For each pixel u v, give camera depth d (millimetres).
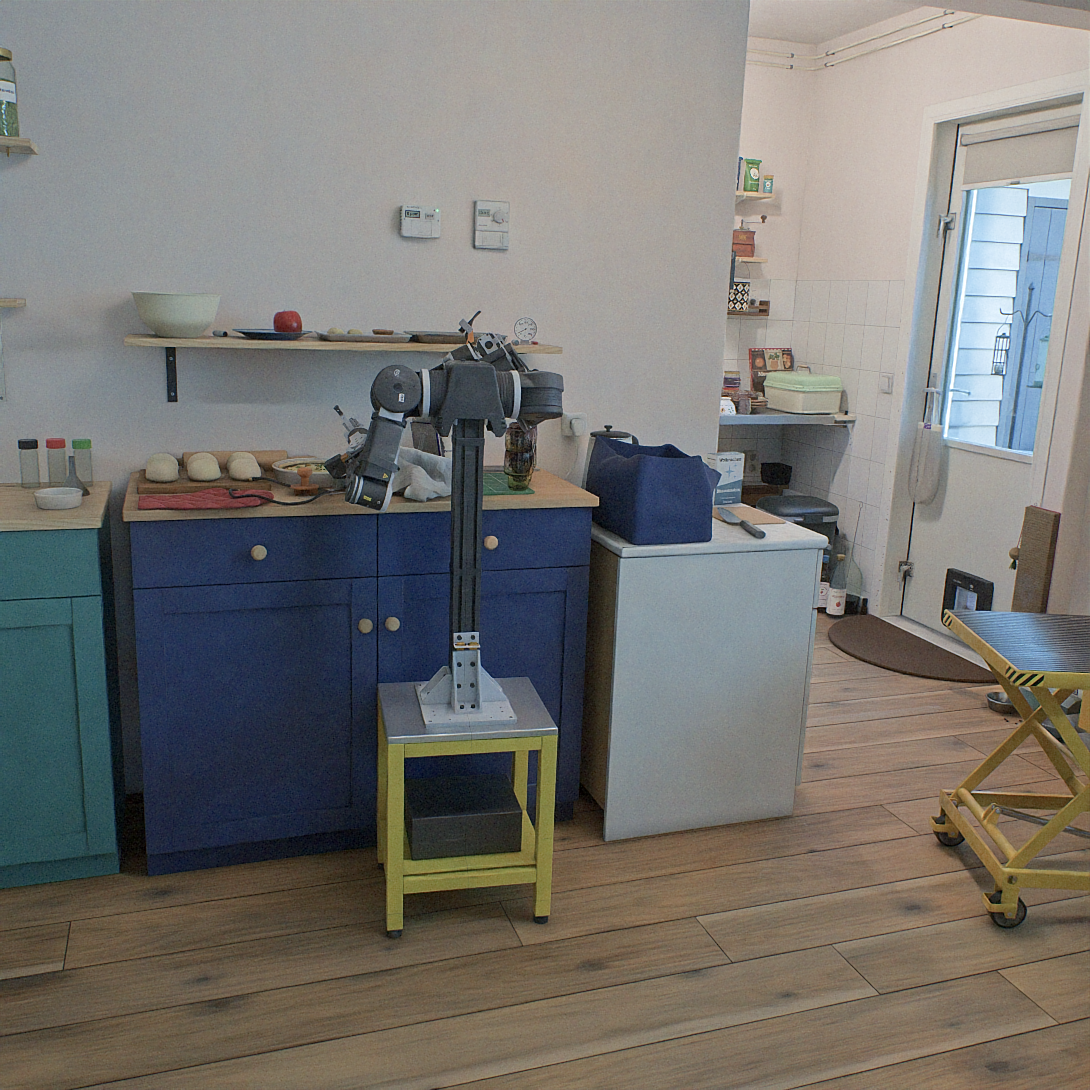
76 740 2388
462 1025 2042
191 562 2341
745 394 4849
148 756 2407
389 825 2243
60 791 2402
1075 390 3698
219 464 2733
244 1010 2062
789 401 4905
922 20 4305
